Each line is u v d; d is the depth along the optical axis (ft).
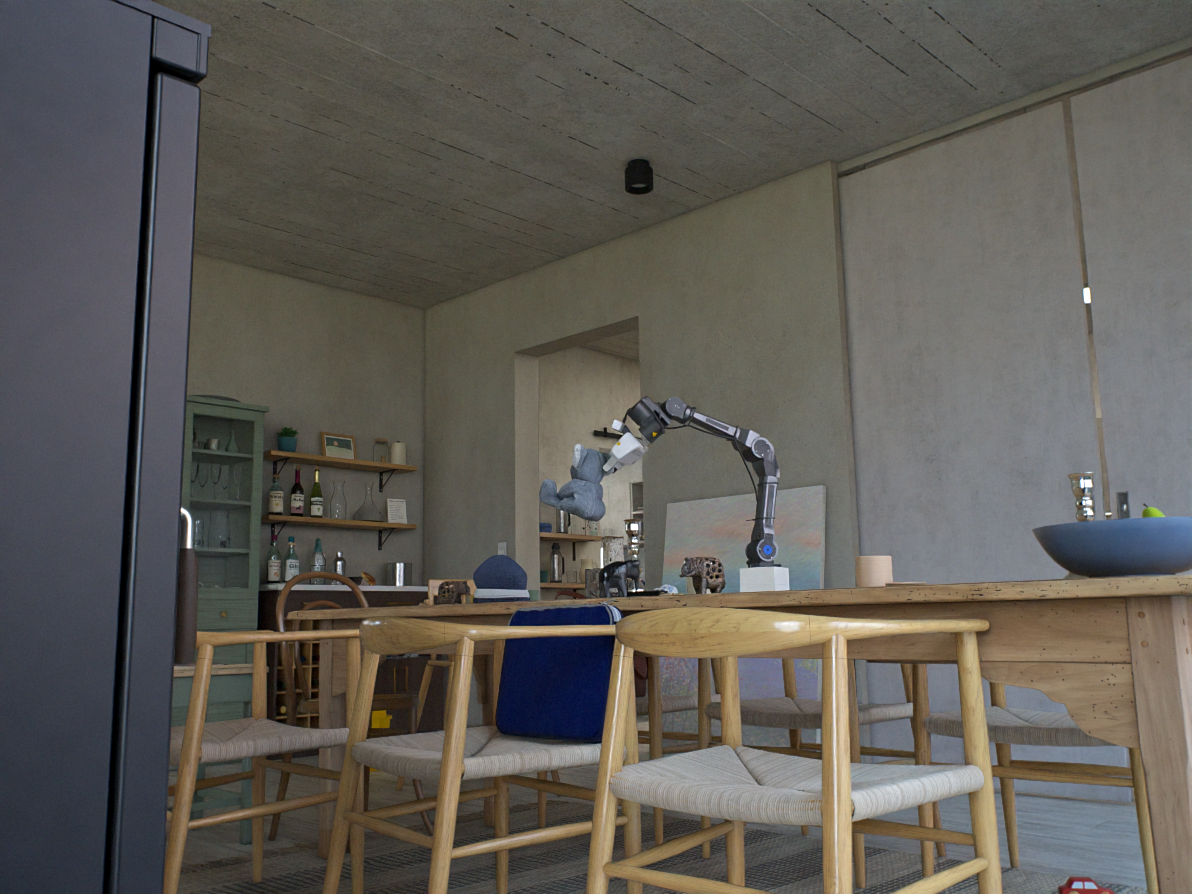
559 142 15.840
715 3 12.348
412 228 19.163
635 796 5.737
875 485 15.701
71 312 2.749
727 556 16.920
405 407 23.291
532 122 15.181
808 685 15.296
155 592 2.811
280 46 13.098
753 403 17.171
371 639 7.309
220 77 13.802
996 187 14.850
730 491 17.314
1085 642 5.634
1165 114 13.354
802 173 16.964
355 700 7.776
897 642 6.401
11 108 2.707
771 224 17.297
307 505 21.244
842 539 15.739
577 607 7.814
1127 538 5.465
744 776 6.141
